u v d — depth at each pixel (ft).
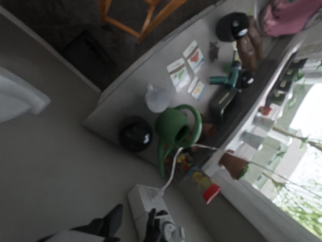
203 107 1.783
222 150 1.274
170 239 0.502
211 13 1.095
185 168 1.282
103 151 1.022
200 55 1.284
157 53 1.027
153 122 1.381
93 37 2.561
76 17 2.189
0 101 0.442
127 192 0.817
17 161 0.368
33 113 0.613
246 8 1.326
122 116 1.134
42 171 0.429
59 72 1.600
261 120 1.402
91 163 0.766
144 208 0.634
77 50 2.544
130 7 2.662
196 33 1.130
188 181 1.862
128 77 0.994
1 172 0.315
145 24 2.582
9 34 1.119
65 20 2.106
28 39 1.464
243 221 1.068
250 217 1.024
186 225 0.995
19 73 0.749
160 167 1.185
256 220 0.973
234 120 1.999
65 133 0.771
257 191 1.345
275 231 0.853
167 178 1.832
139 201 0.688
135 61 3.480
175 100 1.408
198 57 1.282
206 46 1.279
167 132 1.141
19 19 1.776
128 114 1.159
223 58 1.532
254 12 1.456
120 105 1.072
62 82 1.424
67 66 2.303
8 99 0.482
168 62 1.128
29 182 0.353
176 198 1.413
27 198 0.316
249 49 1.485
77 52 2.566
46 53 1.698
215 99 1.841
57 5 1.921
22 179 0.342
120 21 2.733
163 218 0.672
